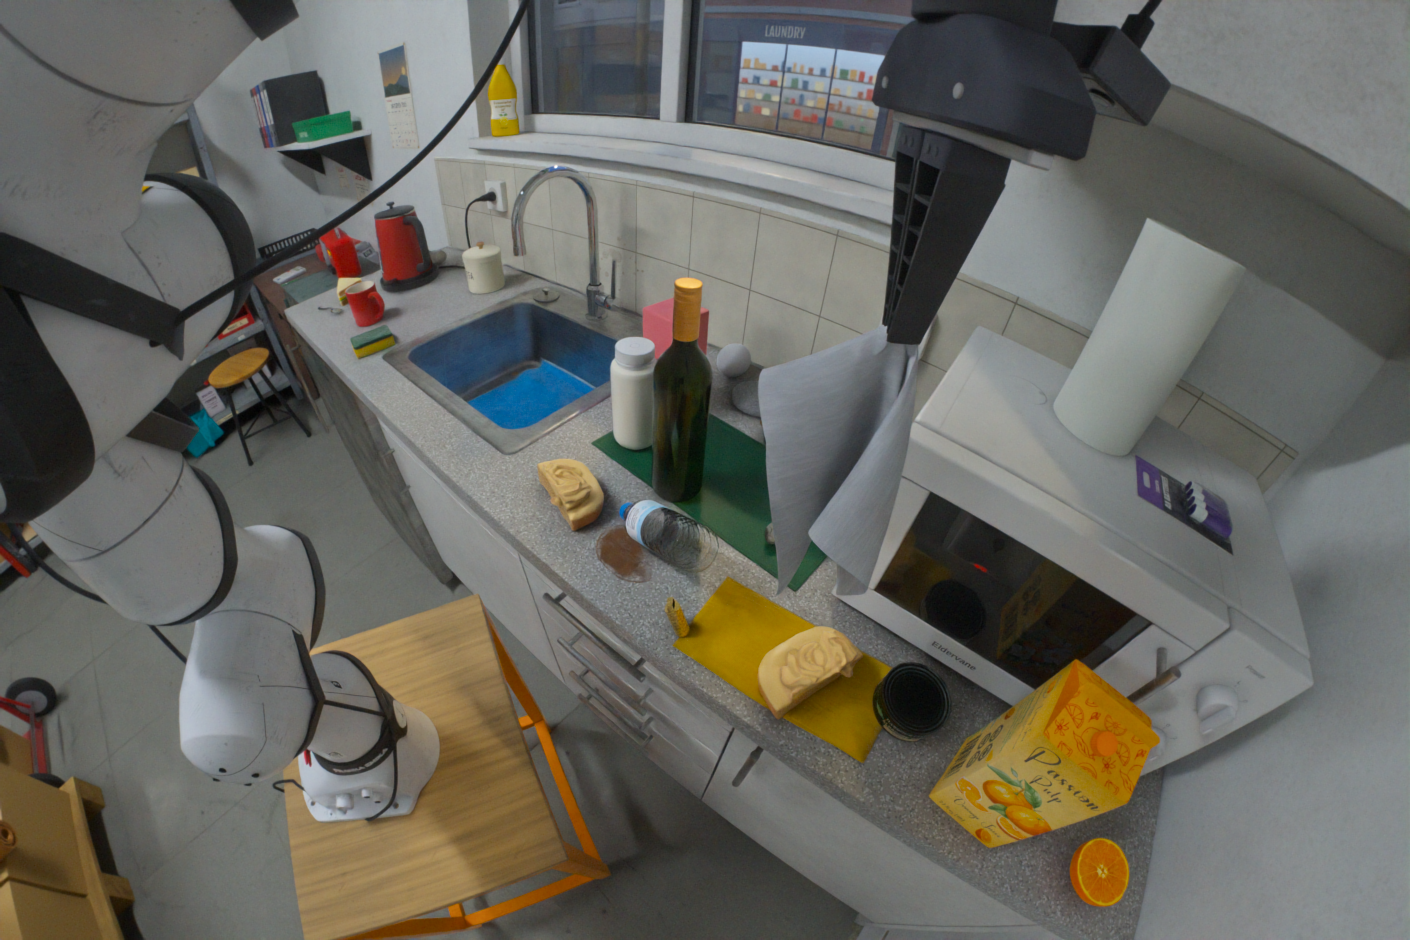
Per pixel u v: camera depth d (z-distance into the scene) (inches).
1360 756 7.36
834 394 9.75
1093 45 4.54
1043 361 21.92
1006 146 4.95
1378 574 9.43
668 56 32.06
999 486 14.74
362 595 59.95
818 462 10.79
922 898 23.40
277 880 33.83
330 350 38.64
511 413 43.38
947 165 5.94
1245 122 7.51
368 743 18.05
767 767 25.30
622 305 44.96
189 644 50.00
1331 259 11.48
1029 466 15.45
